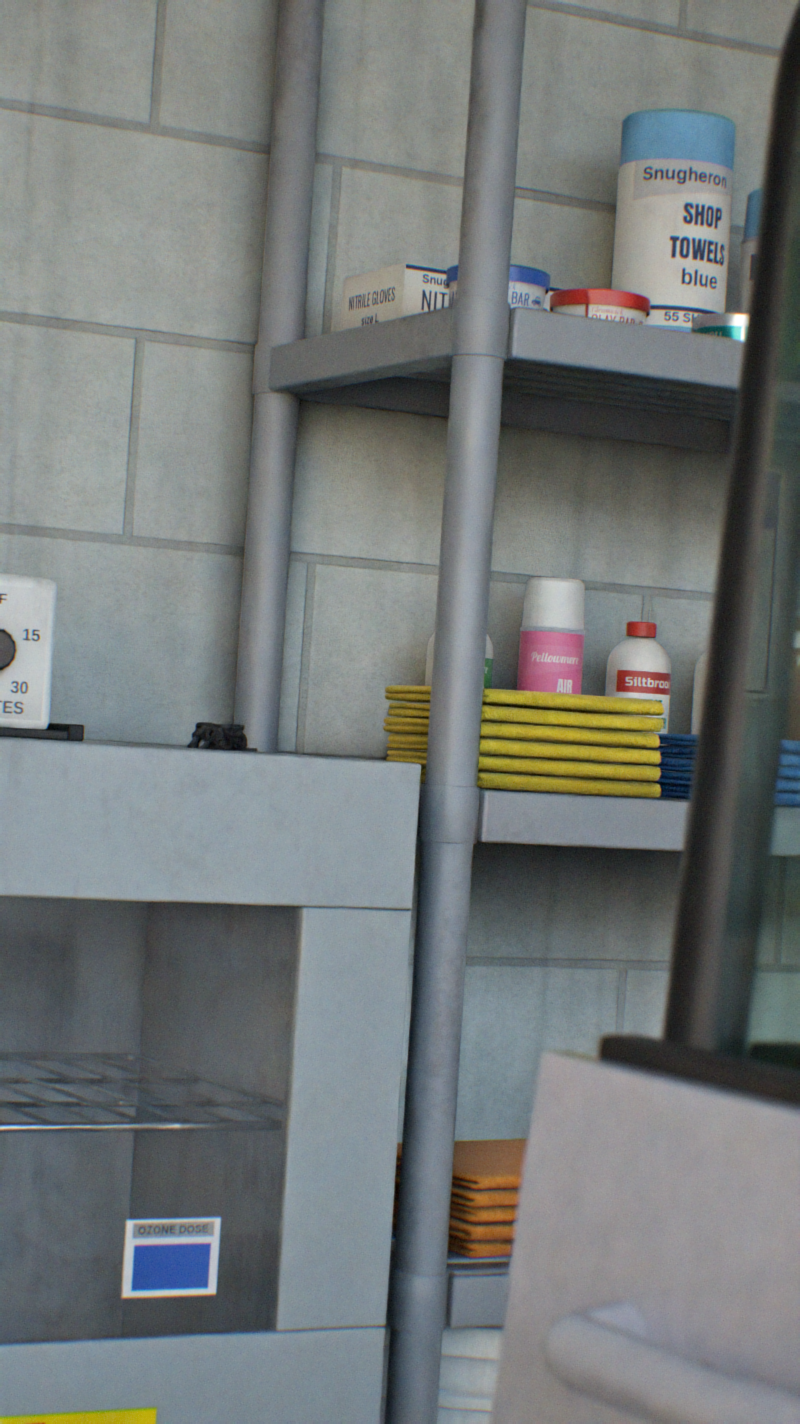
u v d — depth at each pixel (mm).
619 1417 992
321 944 2248
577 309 2615
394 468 2892
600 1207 1021
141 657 2763
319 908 2247
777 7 3106
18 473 2700
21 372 2699
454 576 2406
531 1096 2983
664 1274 980
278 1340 2236
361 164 2867
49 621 2337
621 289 2840
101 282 2736
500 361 2417
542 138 2968
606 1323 970
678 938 1083
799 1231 917
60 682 2724
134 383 2754
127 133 2746
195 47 2778
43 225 2707
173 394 2774
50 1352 2145
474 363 2407
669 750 2708
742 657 1070
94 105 2729
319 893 2246
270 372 2761
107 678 2747
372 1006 2270
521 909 2973
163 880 2182
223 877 2206
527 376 2770
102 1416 2166
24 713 2328
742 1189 947
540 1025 2987
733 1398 865
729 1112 961
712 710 1077
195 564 2789
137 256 2753
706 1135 971
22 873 2127
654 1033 3055
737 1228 946
